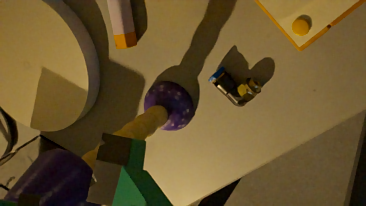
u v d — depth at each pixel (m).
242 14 0.303
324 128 0.311
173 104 0.338
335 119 0.305
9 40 0.382
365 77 0.285
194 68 0.336
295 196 1.404
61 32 0.354
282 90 0.313
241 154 0.348
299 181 1.376
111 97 0.382
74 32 0.351
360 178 0.779
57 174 0.229
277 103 0.318
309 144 1.312
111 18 0.331
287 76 0.307
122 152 0.138
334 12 0.253
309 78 0.301
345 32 0.279
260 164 0.345
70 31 0.349
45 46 0.367
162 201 0.123
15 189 0.222
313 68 0.297
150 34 0.340
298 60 0.299
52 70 0.374
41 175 0.227
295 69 0.303
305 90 0.306
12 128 0.448
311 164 1.336
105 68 0.372
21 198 0.100
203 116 0.349
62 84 0.376
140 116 0.319
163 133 0.373
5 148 0.472
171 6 0.323
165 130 0.354
